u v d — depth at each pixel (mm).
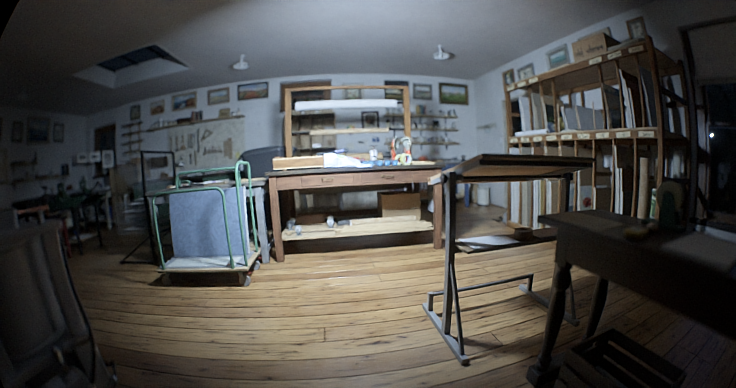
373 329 1562
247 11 2491
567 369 822
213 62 3762
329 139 5549
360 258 2821
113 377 492
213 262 2169
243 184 2514
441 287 2078
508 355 1205
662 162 1442
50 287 470
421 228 3021
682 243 463
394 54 4401
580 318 1385
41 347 344
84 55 2013
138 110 4643
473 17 2932
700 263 354
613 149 1943
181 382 969
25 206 2265
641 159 1666
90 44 1870
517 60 4223
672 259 430
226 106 5088
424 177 2866
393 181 2824
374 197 5360
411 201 3321
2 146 1775
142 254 2827
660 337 963
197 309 1687
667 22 1426
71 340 442
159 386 901
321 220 3353
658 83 1344
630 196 1913
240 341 1384
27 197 2579
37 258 418
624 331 1135
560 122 3091
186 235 2280
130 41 2259
